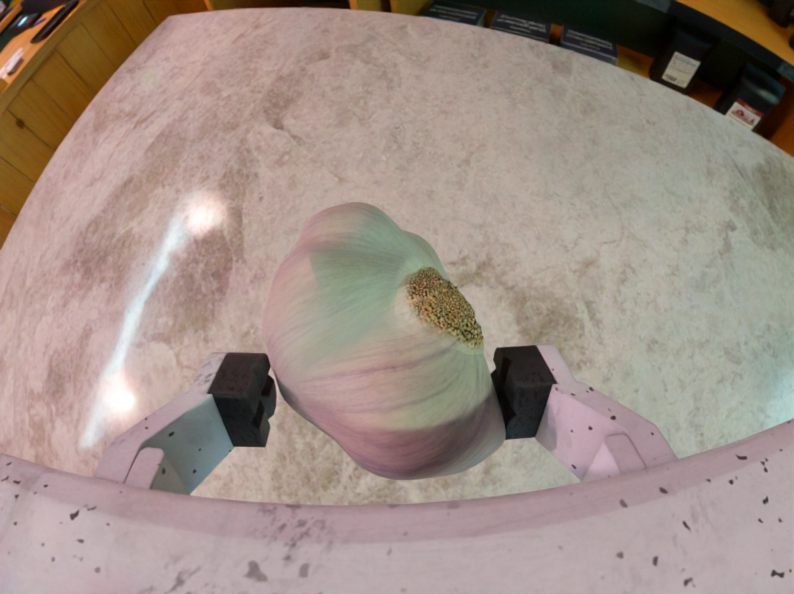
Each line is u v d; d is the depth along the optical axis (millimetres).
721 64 778
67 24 662
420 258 90
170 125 560
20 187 765
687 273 407
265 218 476
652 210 436
